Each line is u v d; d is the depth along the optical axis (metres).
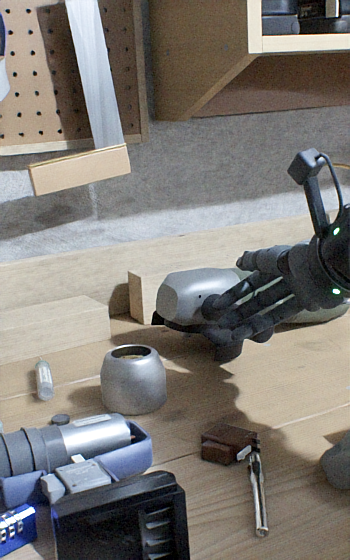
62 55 0.953
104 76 0.942
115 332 1.000
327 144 1.215
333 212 1.223
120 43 0.985
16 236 1.005
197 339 0.959
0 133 0.938
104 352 0.930
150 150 1.069
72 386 0.833
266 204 1.185
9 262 0.993
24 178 0.992
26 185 0.995
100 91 0.944
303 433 0.701
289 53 0.993
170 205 1.104
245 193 1.162
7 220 0.994
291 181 1.198
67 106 0.971
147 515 0.495
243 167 1.149
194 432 0.713
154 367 0.754
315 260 0.613
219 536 0.553
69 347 0.948
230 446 0.652
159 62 1.017
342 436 0.691
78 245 1.050
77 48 0.918
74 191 1.029
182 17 0.945
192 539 0.551
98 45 0.929
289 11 0.925
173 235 1.106
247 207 1.170
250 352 0.906
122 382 0.744
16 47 0.923
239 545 0.541
